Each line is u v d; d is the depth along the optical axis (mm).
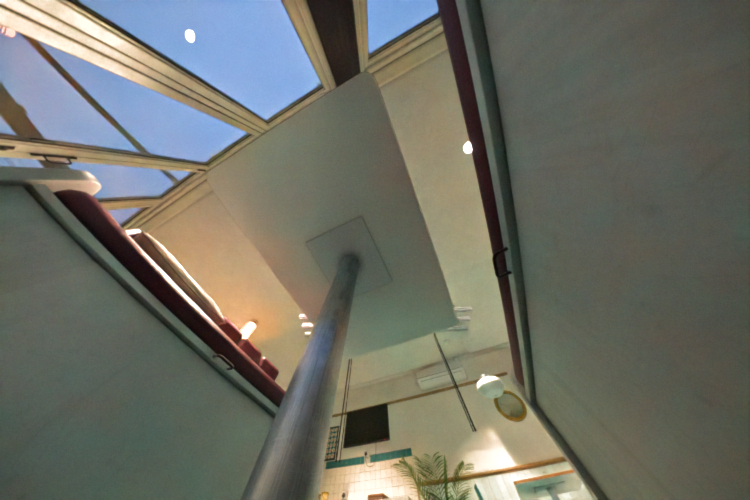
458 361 3472
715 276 115
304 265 717
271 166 575
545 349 361
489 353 3527
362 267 710
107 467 262
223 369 479
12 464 192
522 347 429
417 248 680
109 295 345
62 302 287
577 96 152
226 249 2345
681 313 140
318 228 655
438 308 792
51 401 241
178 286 510
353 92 495
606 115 139
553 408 421
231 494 390
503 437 2441
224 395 465
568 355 299
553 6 139
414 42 1424
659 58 102
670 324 149
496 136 254
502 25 185
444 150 1851
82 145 944
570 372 310
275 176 587
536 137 204
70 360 273
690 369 145
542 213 240
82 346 290
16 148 733
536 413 495
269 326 2880
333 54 1105
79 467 239
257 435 498
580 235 201
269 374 1043
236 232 2248
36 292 265
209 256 2391
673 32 93
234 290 2608
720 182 99
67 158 907
